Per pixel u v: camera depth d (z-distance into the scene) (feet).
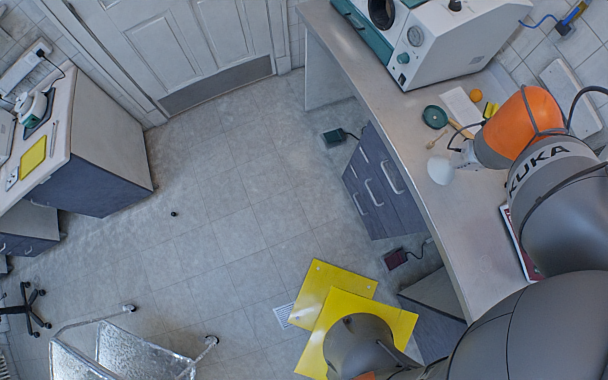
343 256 4.809
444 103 2.336
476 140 1.346
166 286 4.670
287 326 4.468
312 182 5.201
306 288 4.623
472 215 2.027
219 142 5.476
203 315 4.524
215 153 5.408
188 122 5.640
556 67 1.488
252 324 4.485
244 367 4.244
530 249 0.586
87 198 3.682
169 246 4.889
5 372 3.010
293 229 4.961
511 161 1.059
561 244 0.458
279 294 4.638
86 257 4.802
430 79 2.247
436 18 1.545
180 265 4.787
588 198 0.392
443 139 2.225
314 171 5.262
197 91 5.308
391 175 2.711
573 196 0.432
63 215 5.081
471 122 2.276
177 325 4.457
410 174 2.136
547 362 0.187
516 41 1.914
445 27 1.517
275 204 5.095
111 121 3.914
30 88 2.608
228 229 4.975
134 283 4.672
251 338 4.409
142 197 4.756
